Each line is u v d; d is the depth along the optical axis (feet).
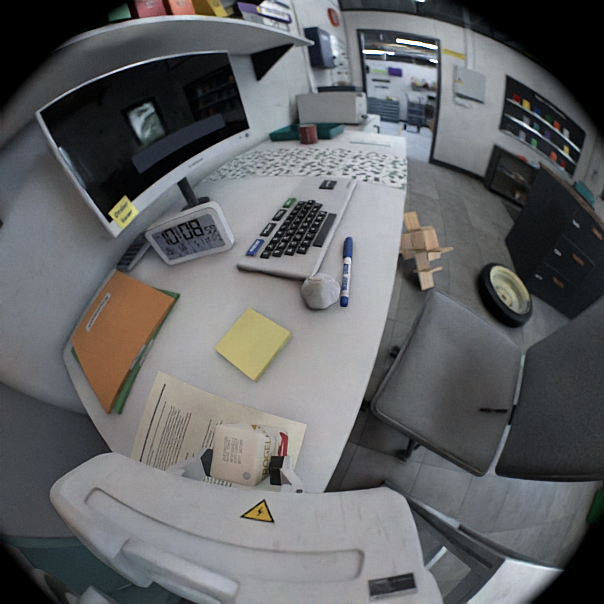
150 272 1.338
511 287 3.105
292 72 2.244
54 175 0.605
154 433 0.763
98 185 0.675
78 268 1.226
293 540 0.185
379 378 3.025
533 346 1.197
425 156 7.403
